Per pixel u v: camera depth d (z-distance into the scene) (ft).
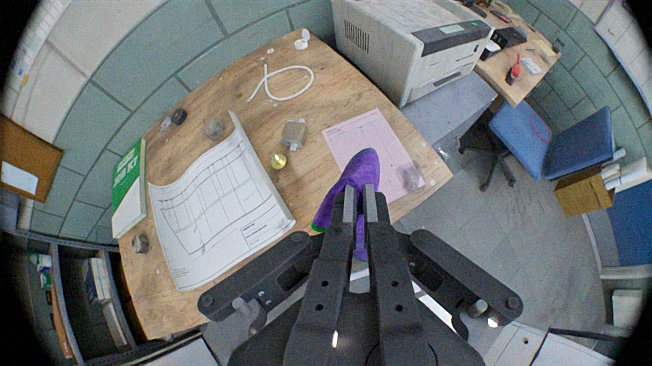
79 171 1.197
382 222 0.291
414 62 1.200
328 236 0.278
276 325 0.165
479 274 0.179
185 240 1.226
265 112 1.555
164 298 1.090
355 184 0.390
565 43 1.678
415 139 1.338
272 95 1.613
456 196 3.640
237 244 1.181
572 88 2.096
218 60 1.765
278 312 3.235
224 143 1.500
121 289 2.551
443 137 1.677
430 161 1.273
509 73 1.707
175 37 1.226
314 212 1.243
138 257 1.231
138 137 1.732
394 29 1.130
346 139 1.388
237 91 1.697
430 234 0.255
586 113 1.953
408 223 3.593
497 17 2.287
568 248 2.612
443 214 3.558
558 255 2.654
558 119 2.903
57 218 1.042
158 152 1.599
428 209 3.632
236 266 1.165
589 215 2.574
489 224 3.335
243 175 1.381
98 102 1.014
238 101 1.646
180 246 1.175
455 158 3.910
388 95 1.773
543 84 2.907
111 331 1.489
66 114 0.717
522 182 3.491
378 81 1.783
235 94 1.686
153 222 1.337
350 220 0.308
